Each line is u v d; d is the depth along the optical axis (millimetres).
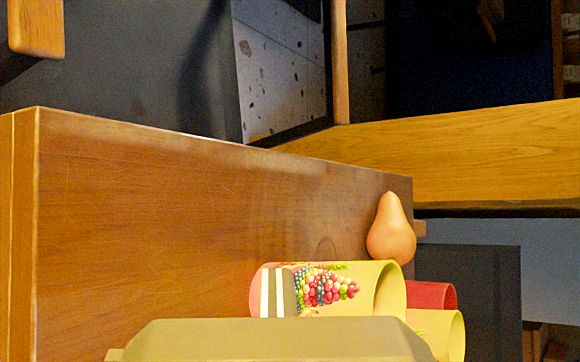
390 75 2780
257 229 460
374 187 704
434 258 1301
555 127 1164
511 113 1219
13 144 296
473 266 1271
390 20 2047
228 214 425
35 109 284
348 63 2379
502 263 1251
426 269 1306
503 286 1246
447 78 2540
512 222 2070
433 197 1315
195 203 391
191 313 383
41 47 382
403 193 808
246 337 168
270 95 1798
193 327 172
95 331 310
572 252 1943
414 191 1345
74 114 303
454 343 621
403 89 2669
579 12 2518
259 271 455
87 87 650
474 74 2466
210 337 168
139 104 723
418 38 2639
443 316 578
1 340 295
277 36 1851
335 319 177
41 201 283
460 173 1280
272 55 1818
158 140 360
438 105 2558
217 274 410
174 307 368
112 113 679
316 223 557
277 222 489
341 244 608
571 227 1950
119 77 698
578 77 2341
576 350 2421
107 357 176
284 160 504
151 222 352
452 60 2531
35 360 277
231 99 902
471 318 1264
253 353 161
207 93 851
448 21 2354
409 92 2649
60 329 290
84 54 653
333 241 591
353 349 163
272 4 1830
